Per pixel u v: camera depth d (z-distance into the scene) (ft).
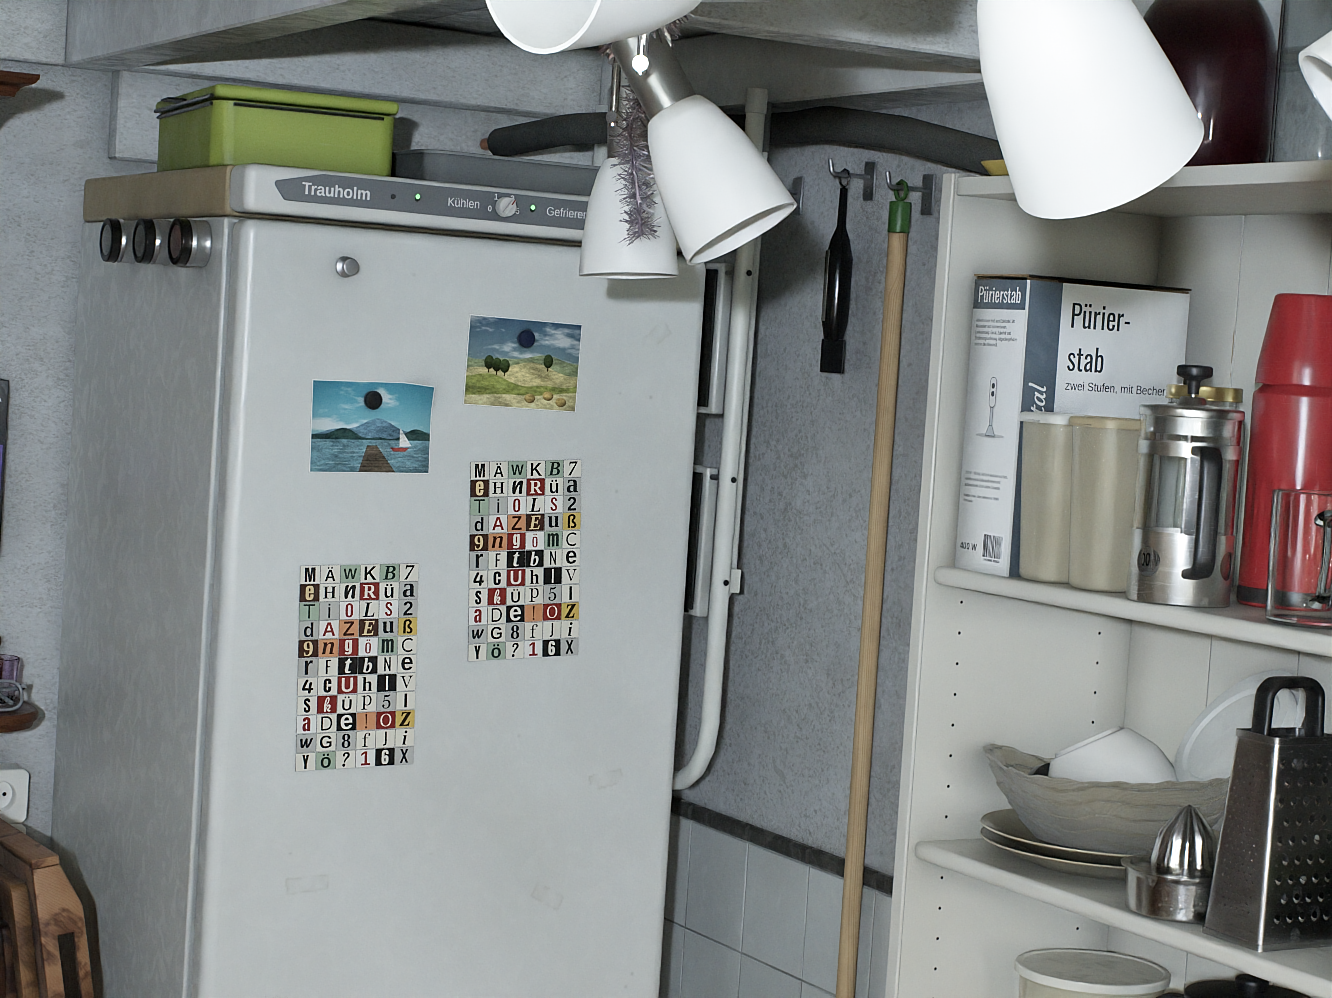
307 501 9.405
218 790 9.336
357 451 9.485
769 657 11.219
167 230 9.847
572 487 9.942
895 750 10.366
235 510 9.277
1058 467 8.354
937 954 8.681
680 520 10.201
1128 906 7.676
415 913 9.763
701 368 10.667
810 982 10.818
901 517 10.373
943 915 8.680
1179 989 8.710
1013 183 3.900
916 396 10.305
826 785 10.799
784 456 11.156
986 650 8.677
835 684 10.760
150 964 9.877
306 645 9.445
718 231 6.050
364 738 9.592
